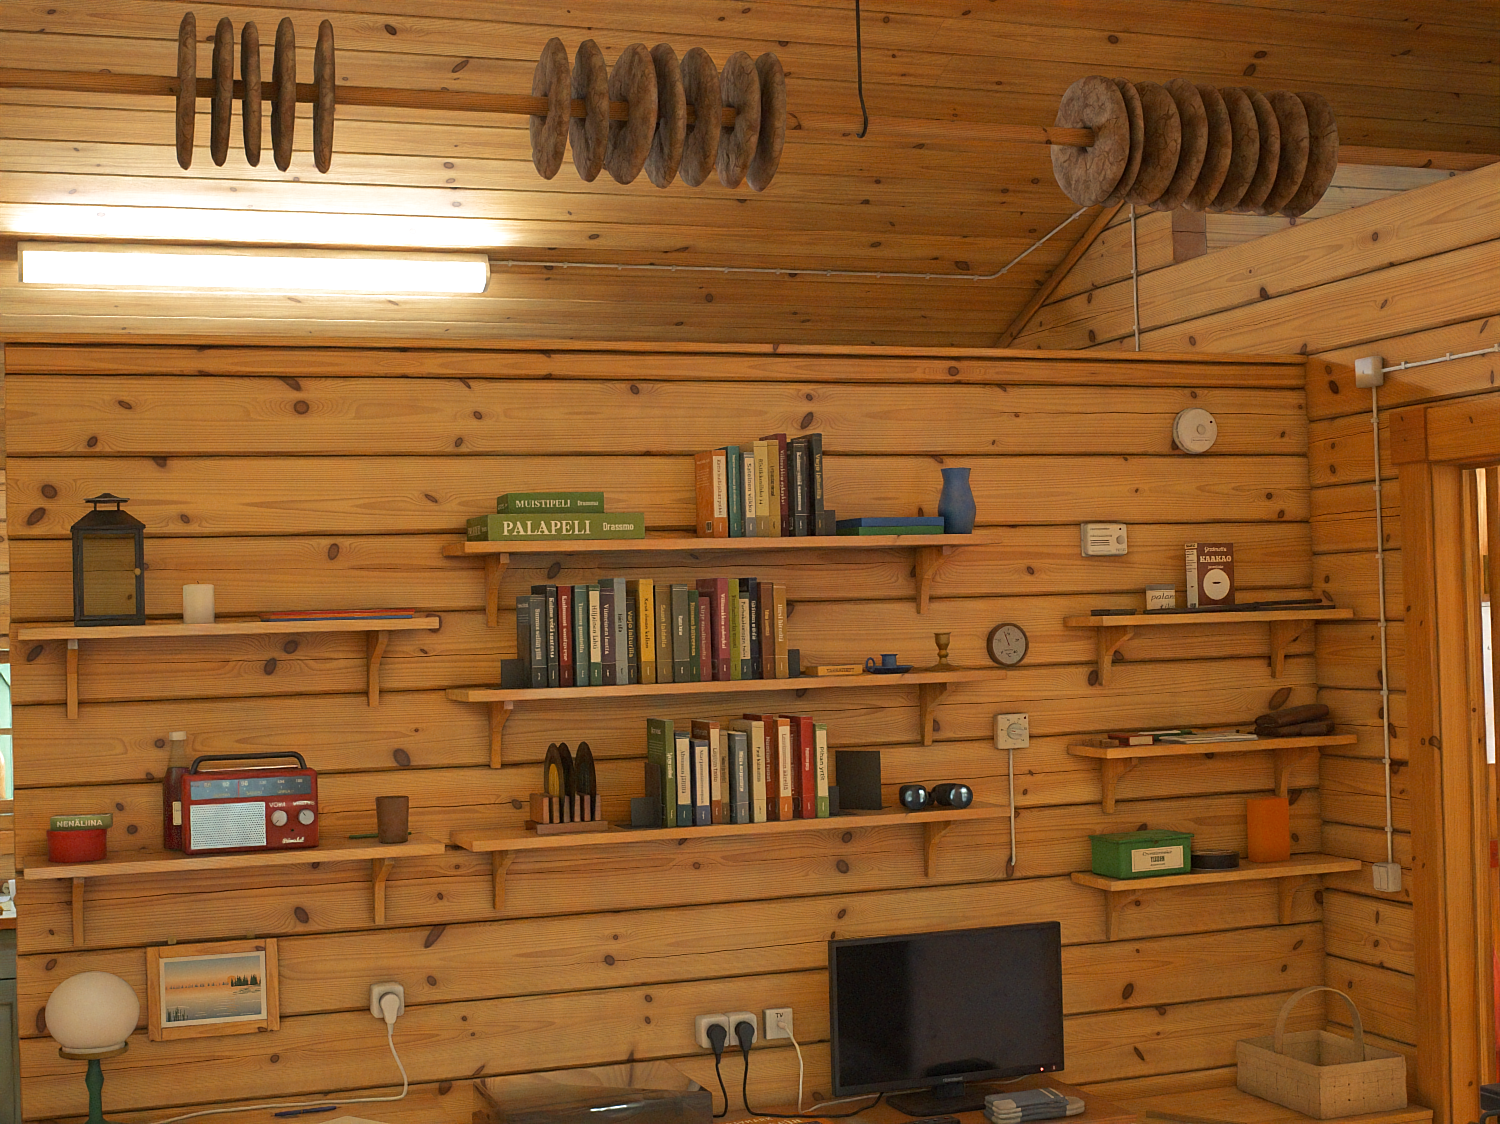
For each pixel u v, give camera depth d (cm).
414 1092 426.8
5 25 449.3
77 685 407.0
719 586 429.2
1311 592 504.8
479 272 563.6
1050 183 578.9
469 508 434.9
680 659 426.3
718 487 433.2
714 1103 448.8
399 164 521.9
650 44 492.5
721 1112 446.7
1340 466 493.4
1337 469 494.6
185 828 396.5
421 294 581.6
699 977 448.9
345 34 471.2
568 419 442.8
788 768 434.1
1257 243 524.7
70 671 401.6
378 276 554.1
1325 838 501.7
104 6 448.9
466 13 471.1
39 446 406.0
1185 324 558.1
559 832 420.4
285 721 420.5
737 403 455.9
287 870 419.6
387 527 428.9
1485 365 443.2
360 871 424.6
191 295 563.0
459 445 434.6
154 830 411.0
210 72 475.9
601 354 446.0
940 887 469.3
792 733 437.8
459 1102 429.9
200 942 412.6
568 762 423.3
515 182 537.5
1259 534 500.3
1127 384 490.0
